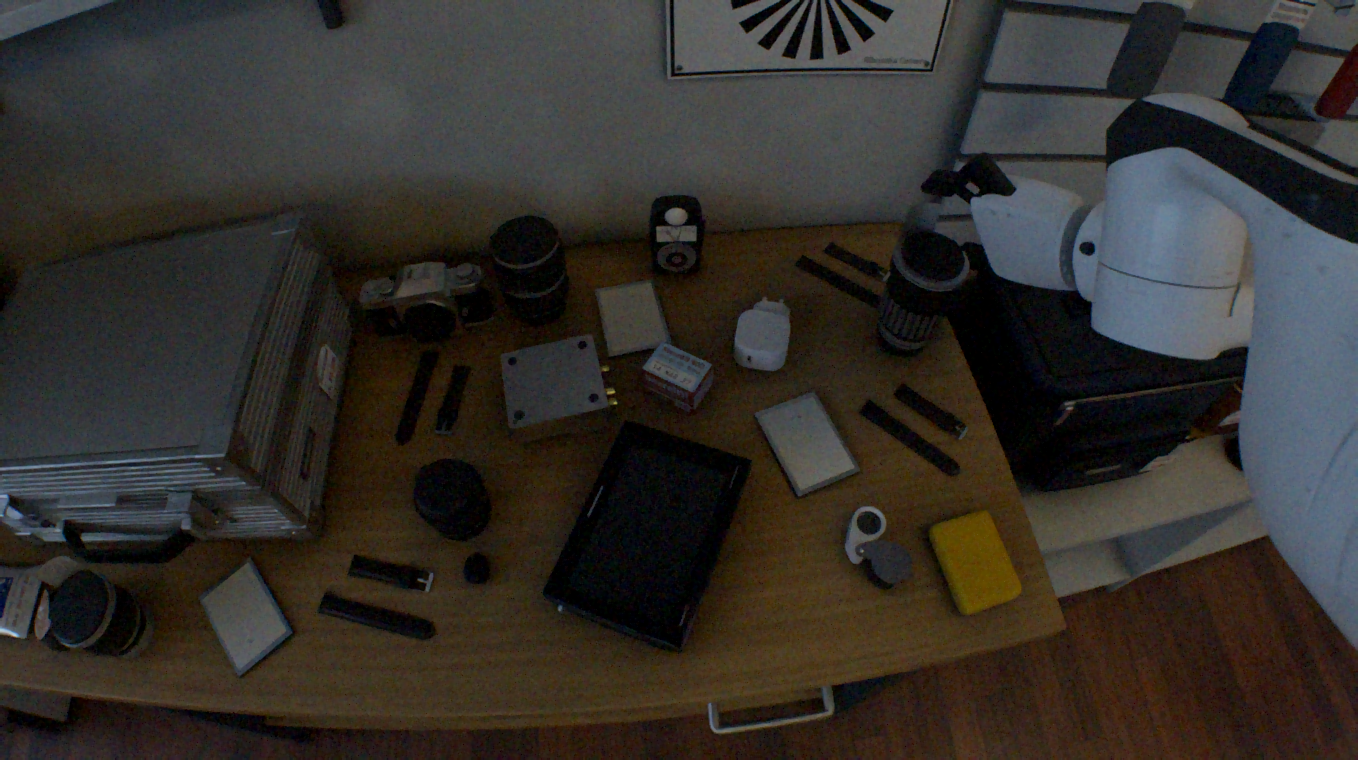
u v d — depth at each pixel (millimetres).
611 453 602
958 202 789
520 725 1007
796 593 549
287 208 712
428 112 643
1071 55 619
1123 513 819
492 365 704
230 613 523
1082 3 567
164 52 527
